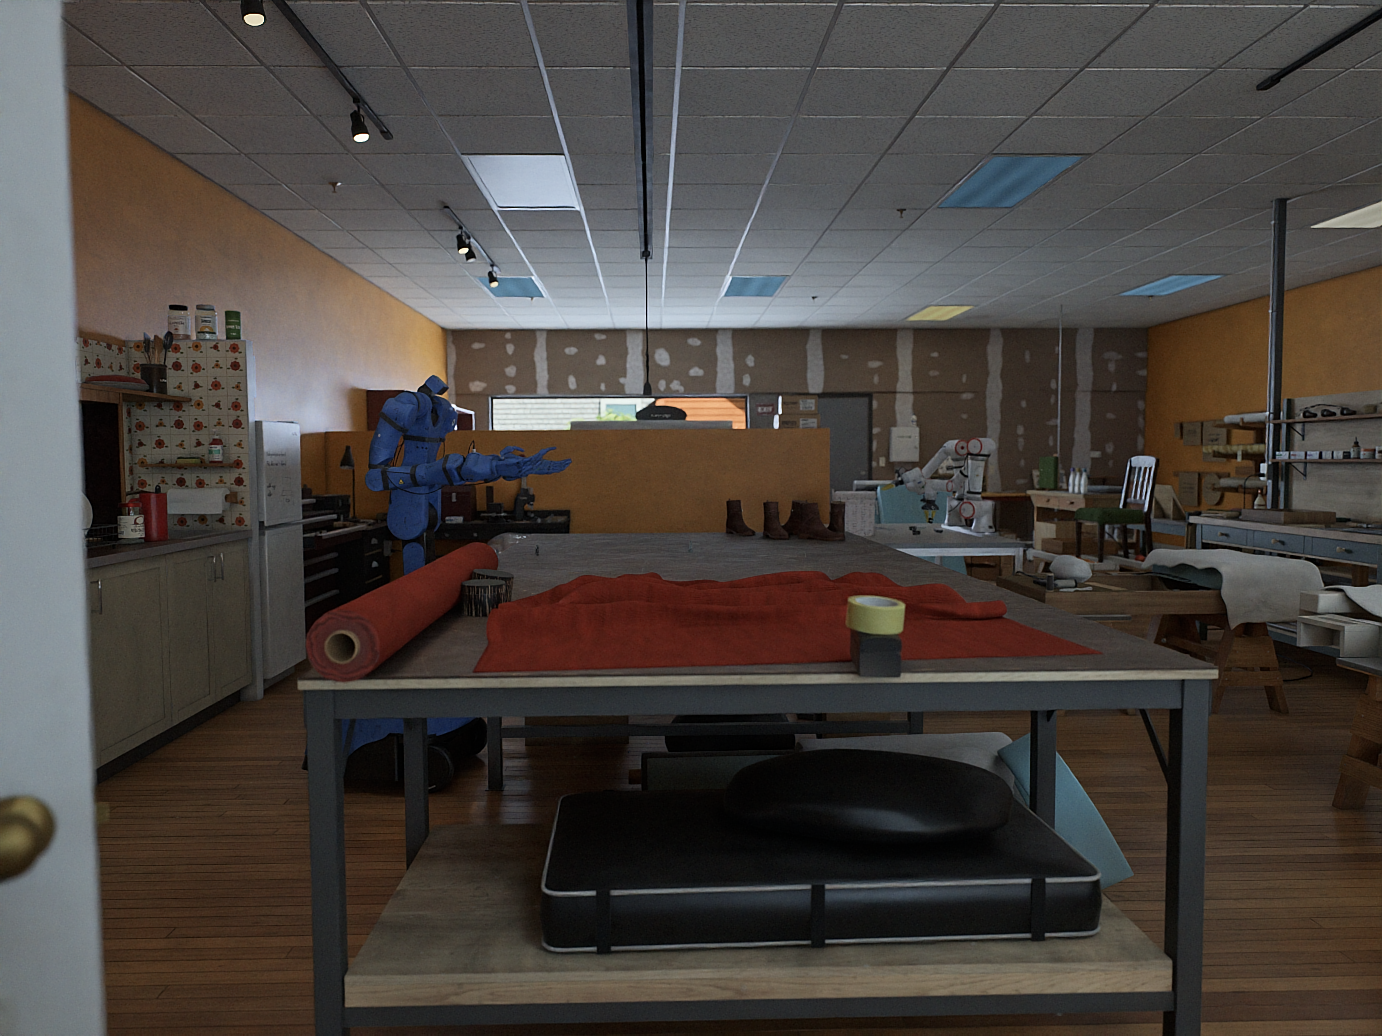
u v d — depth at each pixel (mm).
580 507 8127
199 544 4472
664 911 1880
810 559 3766
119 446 4358
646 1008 1826
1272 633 5856
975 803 2034
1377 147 5501
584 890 1877
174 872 2983
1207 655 5061
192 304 5735
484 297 10326
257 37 3978
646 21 2259
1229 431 11254
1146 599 4668
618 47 4099
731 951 1890
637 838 2085
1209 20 3883
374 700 1779
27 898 879
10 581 862
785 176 5986
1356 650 3357
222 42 4025
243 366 5018
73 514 882
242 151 5436
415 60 4219
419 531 3772
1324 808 3457
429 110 4836
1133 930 1963
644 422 8324
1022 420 13144
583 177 5978
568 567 3542
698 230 7382
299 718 4768
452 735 3726
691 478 8135
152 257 5279
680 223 7161
